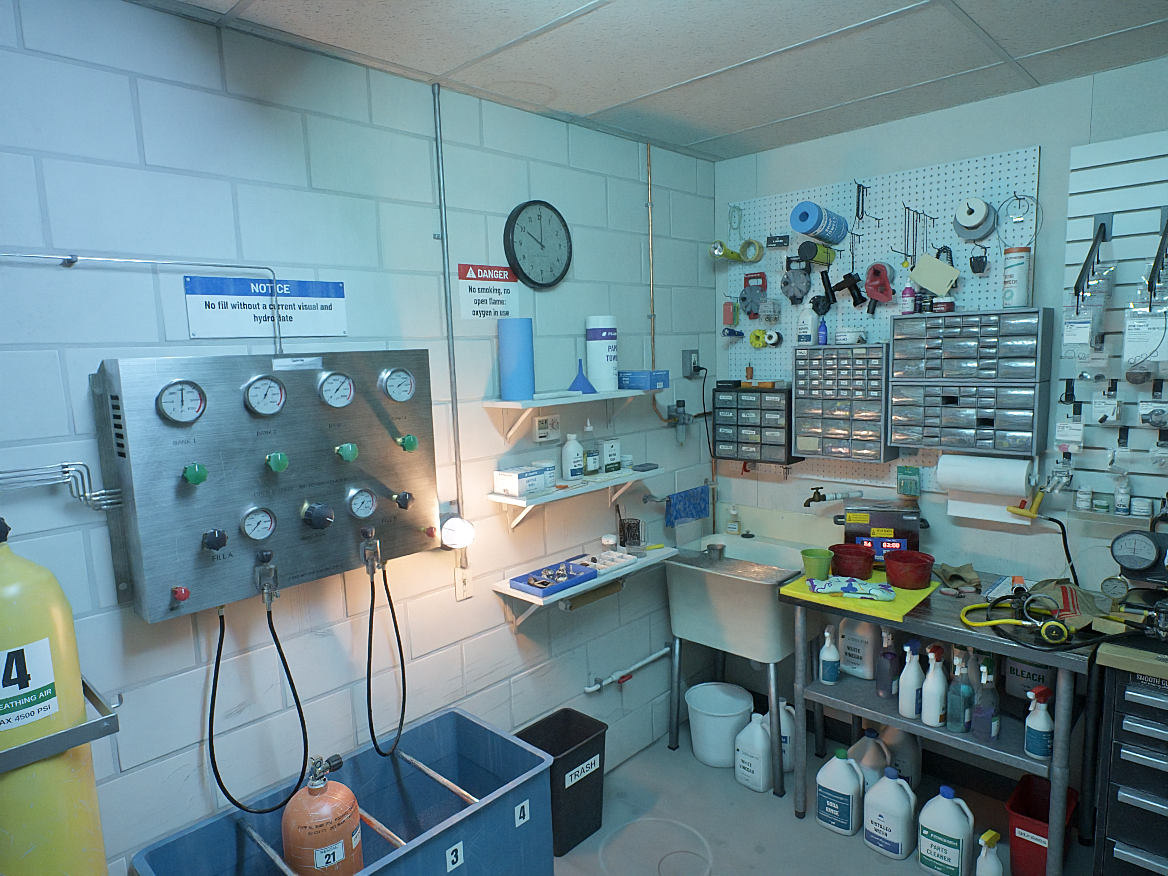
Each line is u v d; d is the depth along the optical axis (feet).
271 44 6.172
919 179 8.930
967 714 7.549
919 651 9.712
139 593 5.540
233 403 5.764
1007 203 8.318
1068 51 7.052
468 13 5.804
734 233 10.772
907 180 9.026
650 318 10.104
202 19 5.739
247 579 5.940
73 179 5.246
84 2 5.216
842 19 6.159
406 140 7.164
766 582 8.959
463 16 5.853
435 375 7.600
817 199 9.843
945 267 8.574
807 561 8.650
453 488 7.872
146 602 5.437
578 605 8.658
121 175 5.457
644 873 8.171
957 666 7.548
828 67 7.246
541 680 9.047
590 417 9.361
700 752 10.243
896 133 9.109
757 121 8.957
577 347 9.103
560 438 8.992
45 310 5.181
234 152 6.021
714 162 10.904
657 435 10.401
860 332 9.306
